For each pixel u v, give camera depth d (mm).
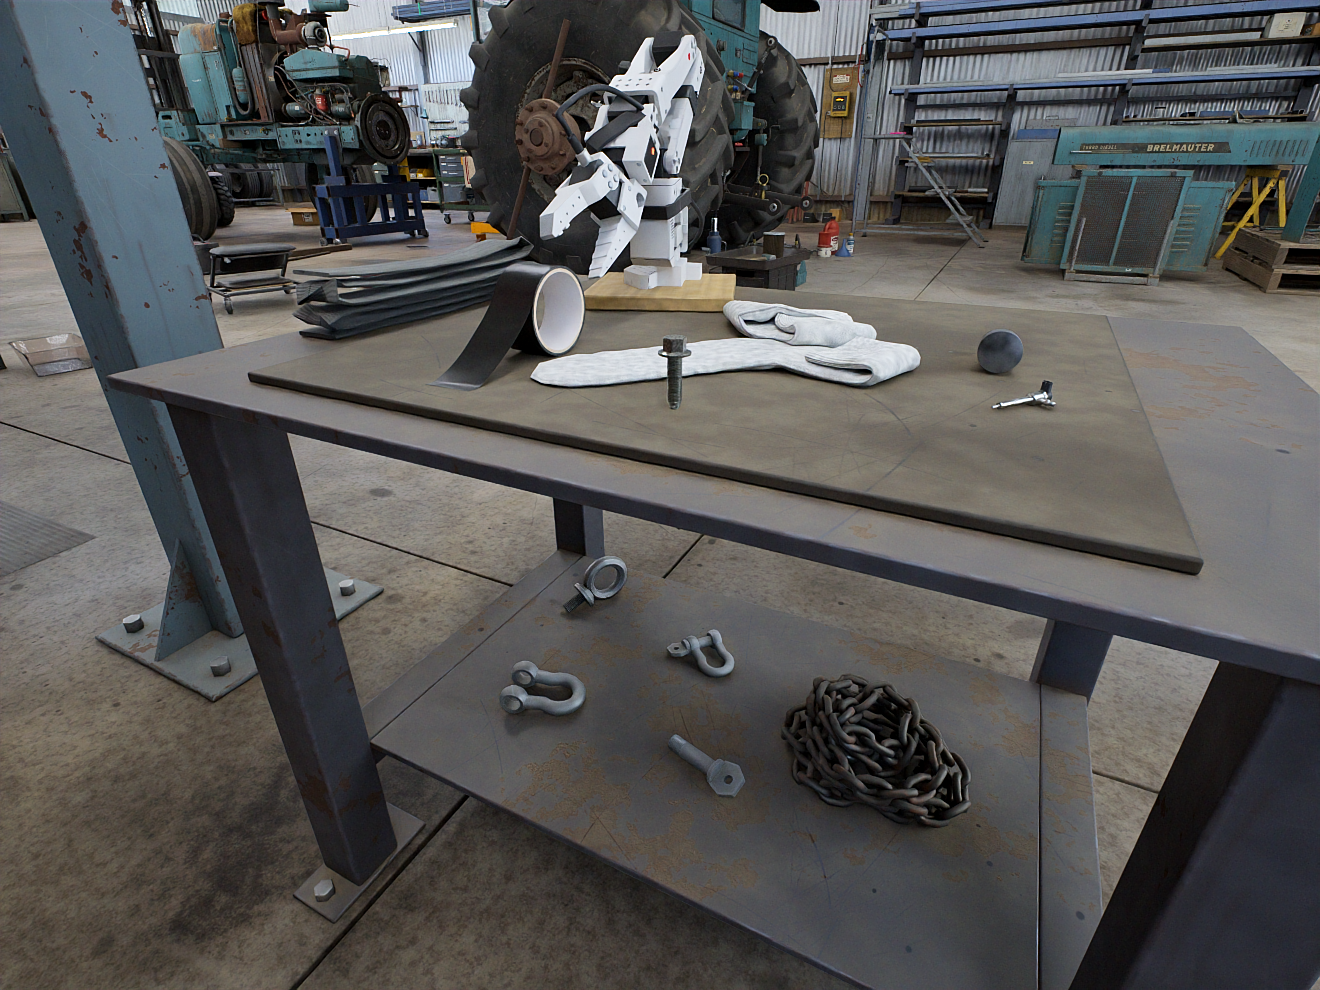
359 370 515
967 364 522
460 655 882
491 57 4214
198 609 1169
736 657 876
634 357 518
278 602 611
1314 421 429
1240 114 5372
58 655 1159
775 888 599
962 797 657
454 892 781
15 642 1191
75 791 908
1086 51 7432
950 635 1196
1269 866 284
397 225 7015
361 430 422
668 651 869
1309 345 3011
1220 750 293
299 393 490
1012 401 425
